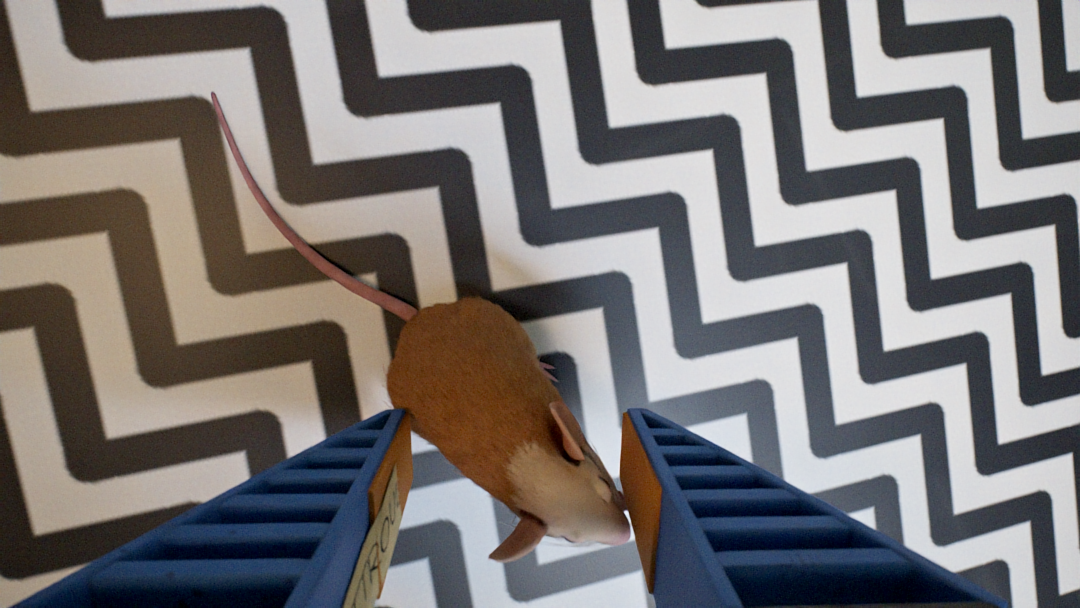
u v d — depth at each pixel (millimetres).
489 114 162
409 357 140
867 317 190
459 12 159
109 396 148
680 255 176
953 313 196
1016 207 198
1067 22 198
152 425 150
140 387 149
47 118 142
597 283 171
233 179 150
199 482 153
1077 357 207
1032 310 202
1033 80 197
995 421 202
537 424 121
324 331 157
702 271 177
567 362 171
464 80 160
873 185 187
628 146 170
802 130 181
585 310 171
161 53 146
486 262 164
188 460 152
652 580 110
